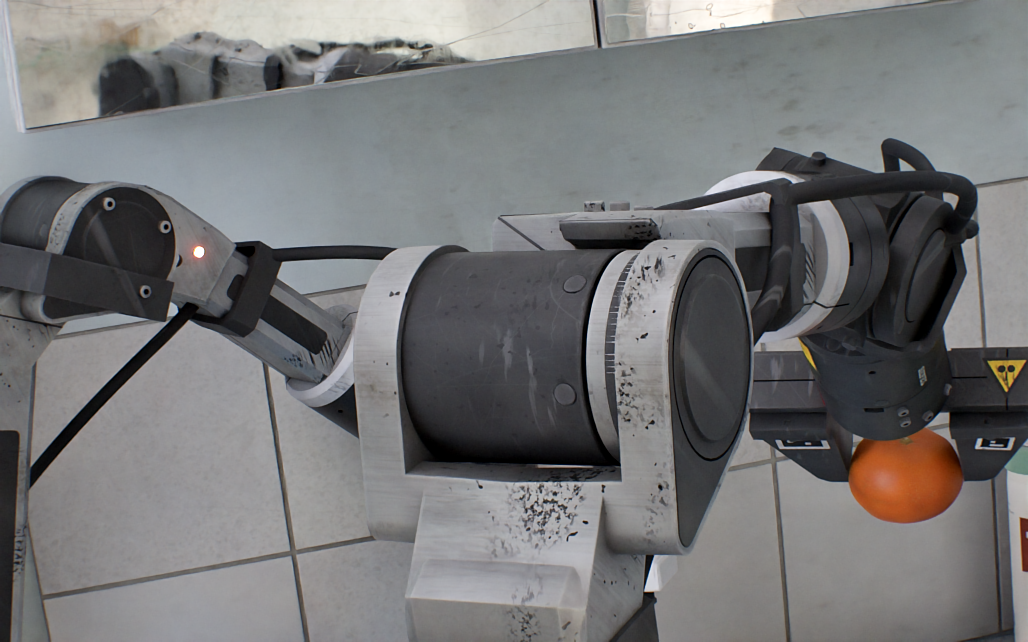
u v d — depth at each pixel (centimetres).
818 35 128.5
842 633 135.0
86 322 119.9
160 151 119.3
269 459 123.2
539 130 124.9
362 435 56.5
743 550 132.2
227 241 105.0
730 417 55.7
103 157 118.5
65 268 97.2
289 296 108.3
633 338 52.6
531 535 53.8
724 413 55.3
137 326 119.9
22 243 101.4
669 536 52.8
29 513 120.0
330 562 125.2
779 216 65.3
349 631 126.3
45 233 99.6
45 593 121.0
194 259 103.9
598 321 53.5
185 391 121.2
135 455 121.1
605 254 55.3
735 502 131.5
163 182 119.7
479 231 125.0
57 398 119.4
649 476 52.8
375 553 125.9
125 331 119.8
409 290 56.4
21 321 98.4
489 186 124.7
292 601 125.0
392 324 55.9
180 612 123.3
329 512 124.7
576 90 125.1
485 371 54.7
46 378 119.0
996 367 88.9
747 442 131.0
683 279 53.3
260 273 106.6
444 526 55.1
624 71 125.7
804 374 91.3
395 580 126.5
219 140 120.1
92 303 98.2
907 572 135.5
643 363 52.5
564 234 57.4
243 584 124.1
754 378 91.9
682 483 53.1
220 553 123.4
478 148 124.2
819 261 69.5
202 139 119.9
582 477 54.0
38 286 96.9
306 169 121.7
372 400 56.2
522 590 52.9
